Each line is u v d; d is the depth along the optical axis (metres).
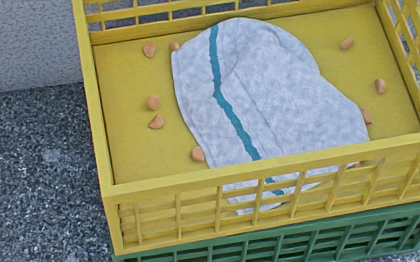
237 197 0.910
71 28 1.091
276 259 1.004
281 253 1.009
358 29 1.037
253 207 0.863
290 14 1.047
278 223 0.893
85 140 1.158
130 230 0.892
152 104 0.960
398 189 0.898
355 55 1.017
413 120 0.970
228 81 0.941
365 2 1.057
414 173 0.847
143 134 0.954
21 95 1.195
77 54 1.146
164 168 0.931
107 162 0.761
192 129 0.952
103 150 0.767
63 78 1.193
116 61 1.006
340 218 0.920
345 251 1.044
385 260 1.074
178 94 0.972
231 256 0.993
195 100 0.957
